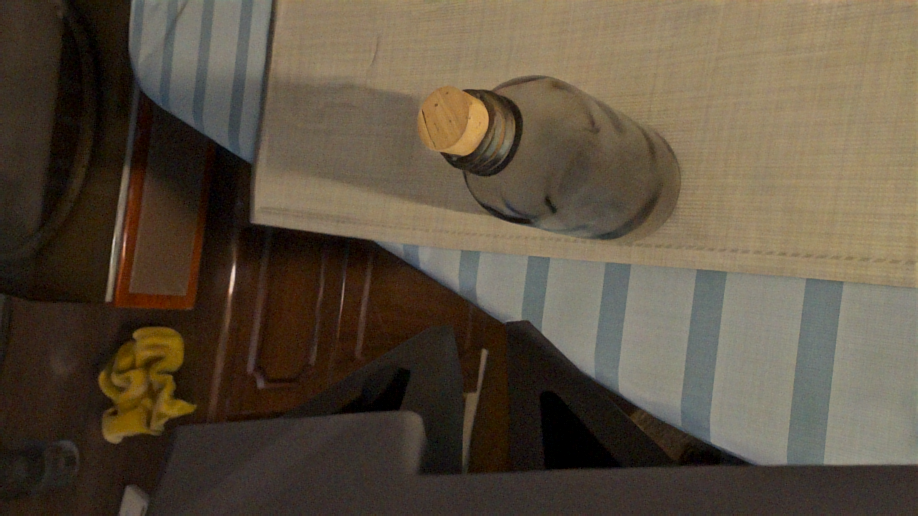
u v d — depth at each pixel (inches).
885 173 8.74
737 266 9.52
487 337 52.05
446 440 4.84
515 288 11.37
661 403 10.00
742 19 9.78
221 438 3.94
